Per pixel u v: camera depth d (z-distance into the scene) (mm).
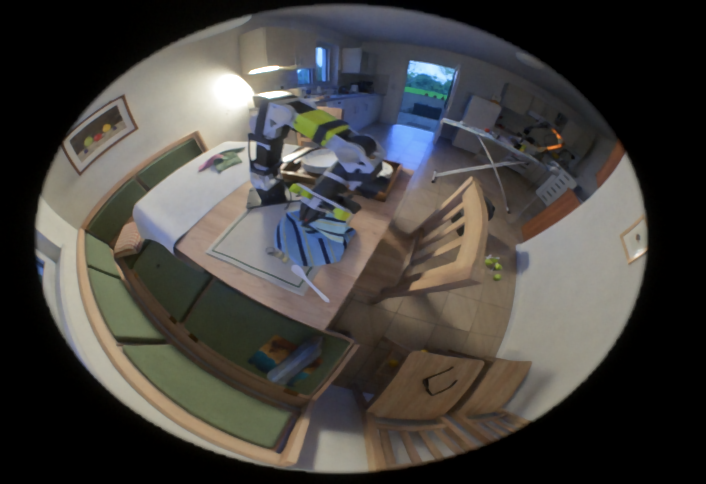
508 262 1206
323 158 628
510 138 970
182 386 172
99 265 357
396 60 1400
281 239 460
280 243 452
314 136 251
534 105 840
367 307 1034
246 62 566
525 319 741
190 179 659
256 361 466
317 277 409
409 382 427
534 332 571
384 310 1021
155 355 233
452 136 2752
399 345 651
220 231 480
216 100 828
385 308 1028
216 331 524
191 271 672
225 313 576
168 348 326
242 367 443
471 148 2416
